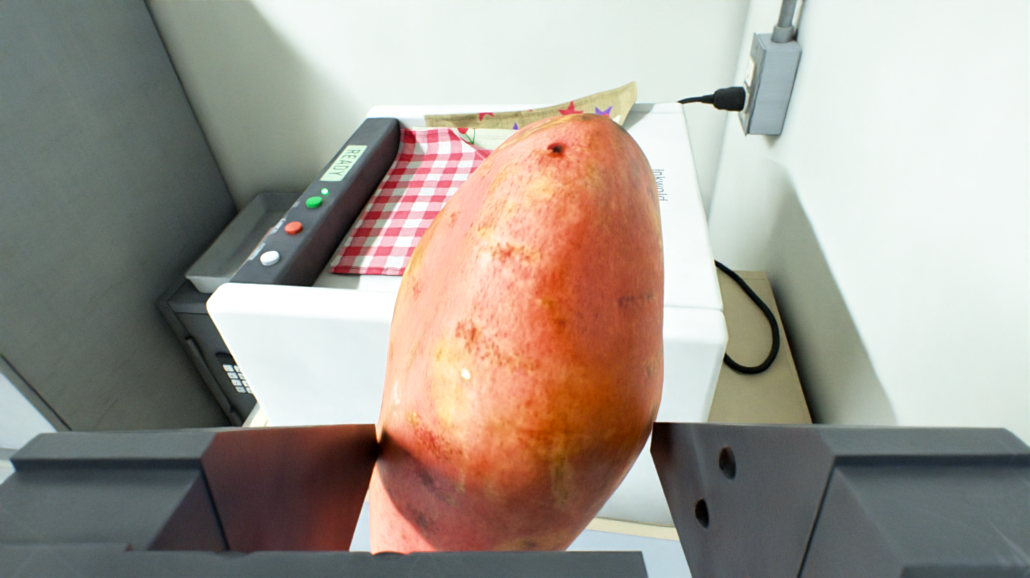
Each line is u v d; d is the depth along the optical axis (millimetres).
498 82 1153
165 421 1271
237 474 81
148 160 1188
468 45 1115
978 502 65
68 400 1035
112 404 1129
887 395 450
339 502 129
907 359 423
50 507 67
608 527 505
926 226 407
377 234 534
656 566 441
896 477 69
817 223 616
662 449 151
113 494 69
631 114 605
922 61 423
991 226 339
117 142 1111
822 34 629
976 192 354
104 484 71
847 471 70
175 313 1165
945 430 74
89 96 1047
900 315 436
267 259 445
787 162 730
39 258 969
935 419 385
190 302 1131
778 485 85
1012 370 316
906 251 432
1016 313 315
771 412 586
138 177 1165
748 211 917
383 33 1129
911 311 421
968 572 59
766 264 801
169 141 1243
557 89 1141
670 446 143
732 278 755
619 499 479
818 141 625
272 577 54
